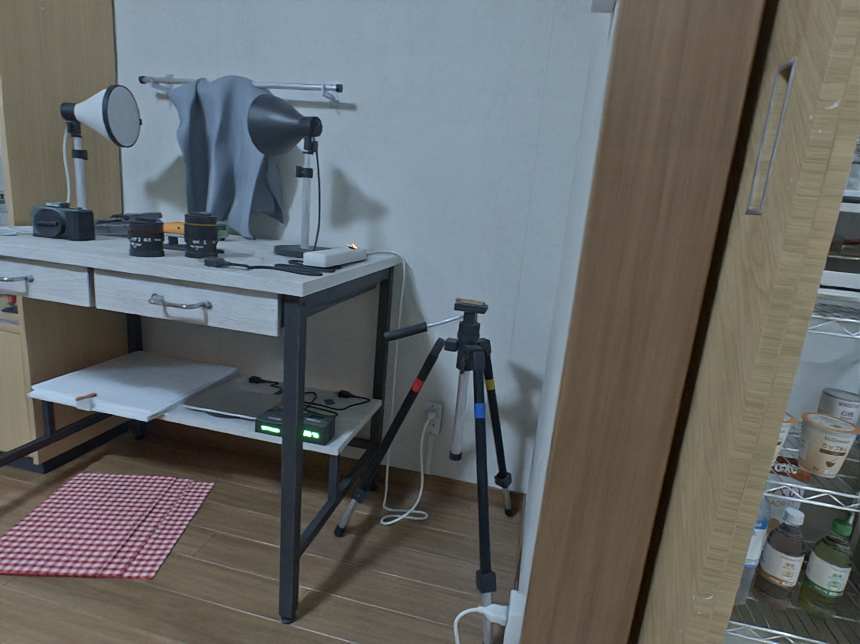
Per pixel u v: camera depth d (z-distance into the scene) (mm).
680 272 473
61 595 1034
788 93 386
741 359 407
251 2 1352
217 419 1227
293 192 1436
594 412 519
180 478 1468
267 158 1374
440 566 1221
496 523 1408
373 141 1354
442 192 1341
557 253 1306
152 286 917
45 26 1258
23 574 1070
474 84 1268
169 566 1141
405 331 1086
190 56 1422
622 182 468
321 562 1198
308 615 1044
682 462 516
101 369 1408
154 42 1438
